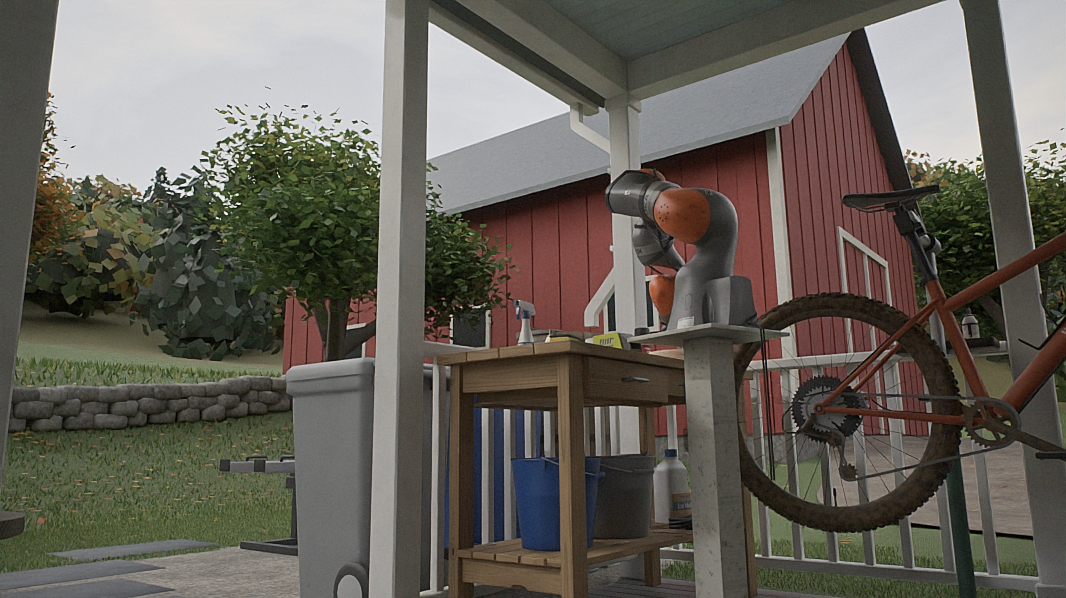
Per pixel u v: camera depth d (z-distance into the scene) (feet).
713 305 6.915
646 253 8.632
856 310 7.515
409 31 8.119
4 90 4.962
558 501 7.093
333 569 8.442
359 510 8.278
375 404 7.508
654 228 8.557
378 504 7.274
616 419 10.682
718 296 6.920
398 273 7.578
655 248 8.582
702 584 6.745
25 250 4.941
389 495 7.197
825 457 9.394
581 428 6.780
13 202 4.921
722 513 6.701
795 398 7.727
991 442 6.566
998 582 8.072
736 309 6.834
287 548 13.500
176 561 12.875
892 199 7.538
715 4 10.452
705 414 6.912
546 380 6.935
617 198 8.360
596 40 11.343
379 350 7.588
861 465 9.124
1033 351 8.107
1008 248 8.389
